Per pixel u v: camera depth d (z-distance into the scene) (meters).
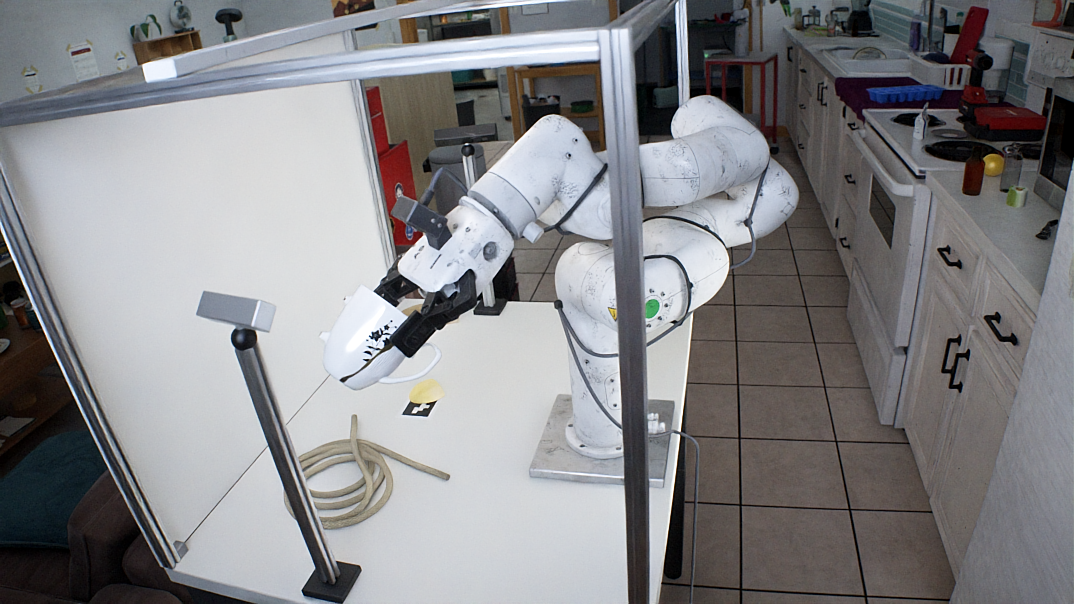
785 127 5.480
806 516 1.868
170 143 0.909
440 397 1.222
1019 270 1.168
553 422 1.098
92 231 0.786
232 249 1.049
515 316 1.476
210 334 1.003
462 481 1.017
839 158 3.132
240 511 0.993
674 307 0.870
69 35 4.325
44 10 4.117
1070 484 0.771
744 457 2.134
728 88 7.546
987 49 2.277
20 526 1.393
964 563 1.145
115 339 0.824
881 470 1.985
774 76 4.813
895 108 2.374
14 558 1.425
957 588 1.165
